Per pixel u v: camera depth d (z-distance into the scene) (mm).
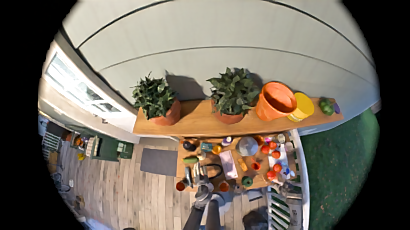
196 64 262
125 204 1087
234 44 205
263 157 777
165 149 1646
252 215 939
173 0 122
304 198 490
